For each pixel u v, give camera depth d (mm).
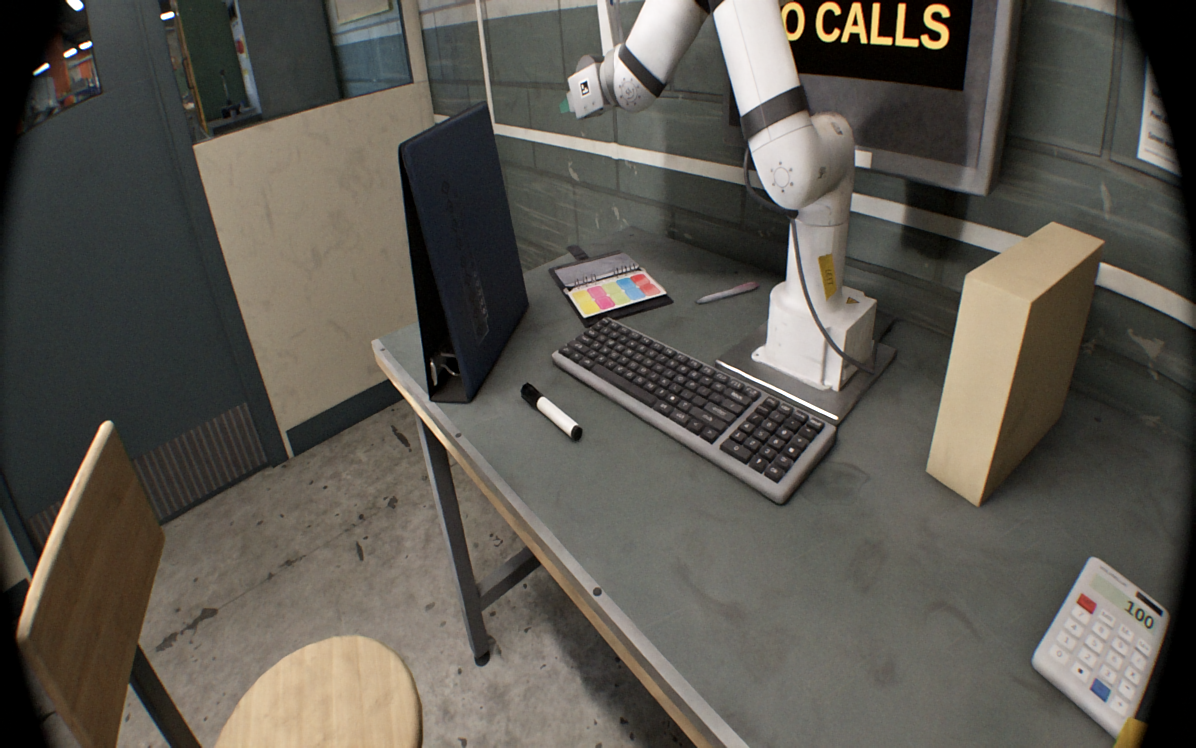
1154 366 608
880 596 511
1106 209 614
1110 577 456
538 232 1776
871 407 733
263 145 1783
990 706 414
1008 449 573
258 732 736
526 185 1748
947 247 807
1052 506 561
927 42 656
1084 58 581
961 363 555
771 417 698
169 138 1589
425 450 1120
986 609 482
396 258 2213
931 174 707
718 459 668
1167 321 580
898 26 678
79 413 1614
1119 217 602
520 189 1786
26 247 1384
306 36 2860
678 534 599
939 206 798
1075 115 613
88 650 459
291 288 1978
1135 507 536
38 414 1520
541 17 1429
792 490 623
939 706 422
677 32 728
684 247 1241
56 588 430
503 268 964
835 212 702
